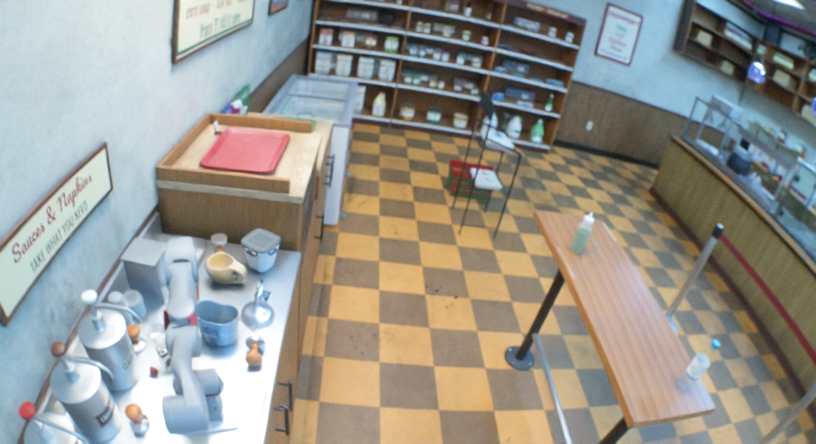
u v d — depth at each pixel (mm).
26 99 654
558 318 2901
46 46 674
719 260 3826
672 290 3405
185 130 1701
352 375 2264
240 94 2398
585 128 5851
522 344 2469
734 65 5128
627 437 2075
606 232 2077
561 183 4884
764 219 3157
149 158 1389
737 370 2589
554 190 4679
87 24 812
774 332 2857
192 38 1519
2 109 579
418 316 2731
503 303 2957
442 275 3116
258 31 2568
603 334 1432
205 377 924
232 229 1607
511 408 2213
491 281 3144
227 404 1021
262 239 1469
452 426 2076
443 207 3930
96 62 910
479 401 2234
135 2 1018
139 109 1238
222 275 1359
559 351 2630
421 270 3126
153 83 1300
